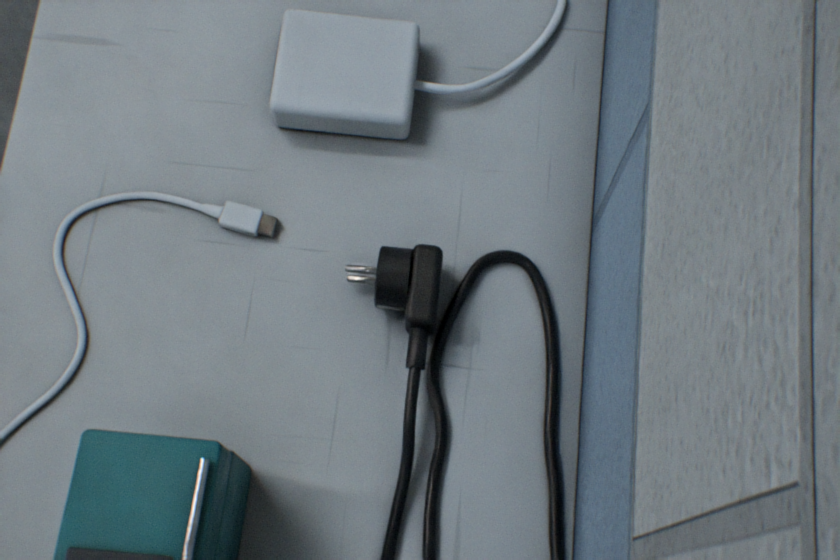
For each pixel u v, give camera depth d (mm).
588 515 544
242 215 631
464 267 632
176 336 617
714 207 345
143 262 631
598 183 636
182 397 607
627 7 599
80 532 487
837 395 225
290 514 587
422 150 654
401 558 581
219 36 677
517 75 670
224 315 621
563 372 613
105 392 607
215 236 636
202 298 624
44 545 582
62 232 632
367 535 584
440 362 610
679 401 365
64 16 679
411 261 600
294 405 606
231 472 530
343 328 620
